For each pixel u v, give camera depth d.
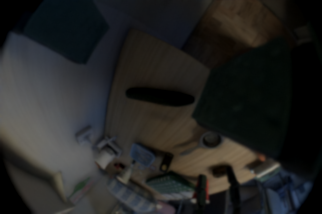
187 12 0.398
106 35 0.184
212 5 0.538
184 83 0.225
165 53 0.214
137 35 0.219
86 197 0.775
